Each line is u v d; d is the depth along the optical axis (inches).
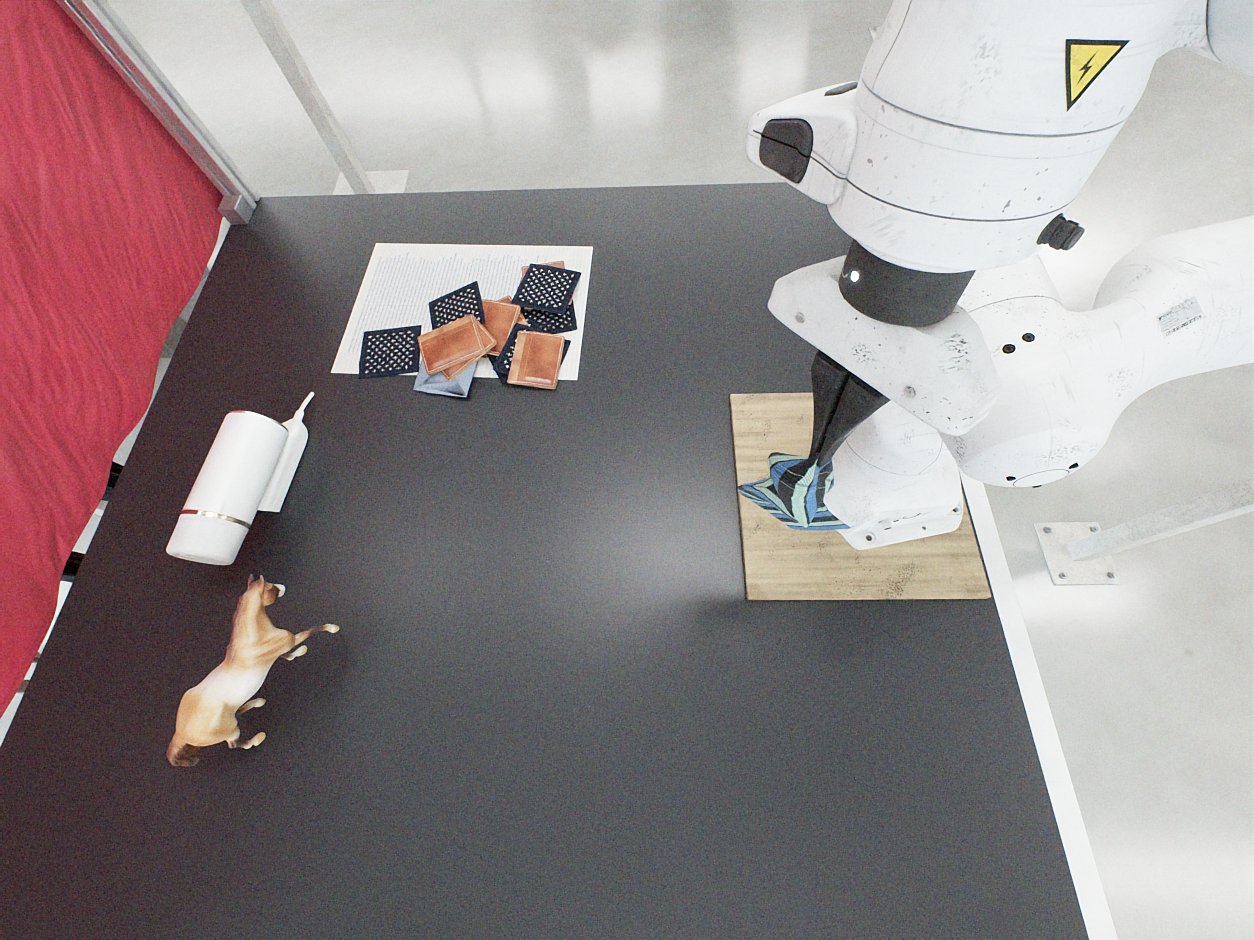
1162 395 65.10
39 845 23.77
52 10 28.91
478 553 28.78
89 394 30.09
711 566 28.09
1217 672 52.06
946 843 22.76
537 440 31.57
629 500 29.79
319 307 36.42
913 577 27.03
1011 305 15.22
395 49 101.63
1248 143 83.34
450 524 29.53
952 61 6.06
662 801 23.73
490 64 98.58
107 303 31.79
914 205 7.16
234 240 39.40
